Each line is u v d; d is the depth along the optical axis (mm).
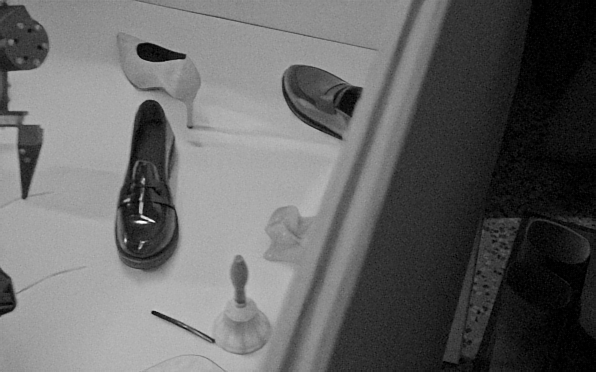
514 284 2603
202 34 2350
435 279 1442
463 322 2730
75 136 2189
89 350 1922
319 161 2163
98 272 2012
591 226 3112
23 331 1941
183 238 2057
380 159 875
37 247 2041
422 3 984
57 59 2304
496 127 1959
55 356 1915
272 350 778
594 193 3138
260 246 2049
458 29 1086
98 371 1900
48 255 2031
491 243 3075
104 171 2142
